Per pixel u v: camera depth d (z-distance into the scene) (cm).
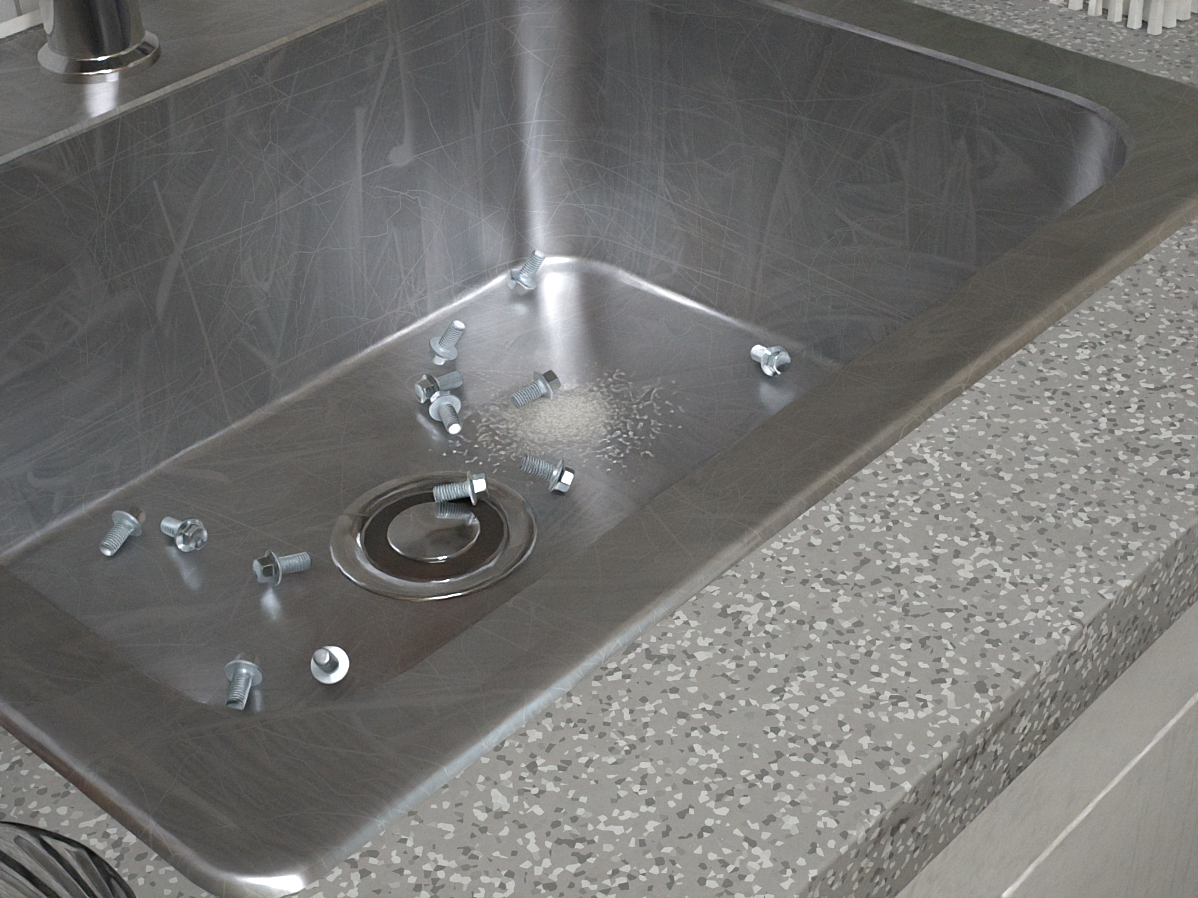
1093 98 79.9
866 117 87.9
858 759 50.2
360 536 86.0
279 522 87.1
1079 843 74.0
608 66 97.9
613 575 56.2
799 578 56.2
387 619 81.4
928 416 62.4
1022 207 84.0
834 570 56.4
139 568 84.8
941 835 52.2
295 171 90.9
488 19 96.7
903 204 88.5
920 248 88.8
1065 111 80.6
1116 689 70.4
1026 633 53.9
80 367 85.5
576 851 48.0
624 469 89.3
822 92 89.1
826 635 54.1
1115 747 72.8
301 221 92.1
